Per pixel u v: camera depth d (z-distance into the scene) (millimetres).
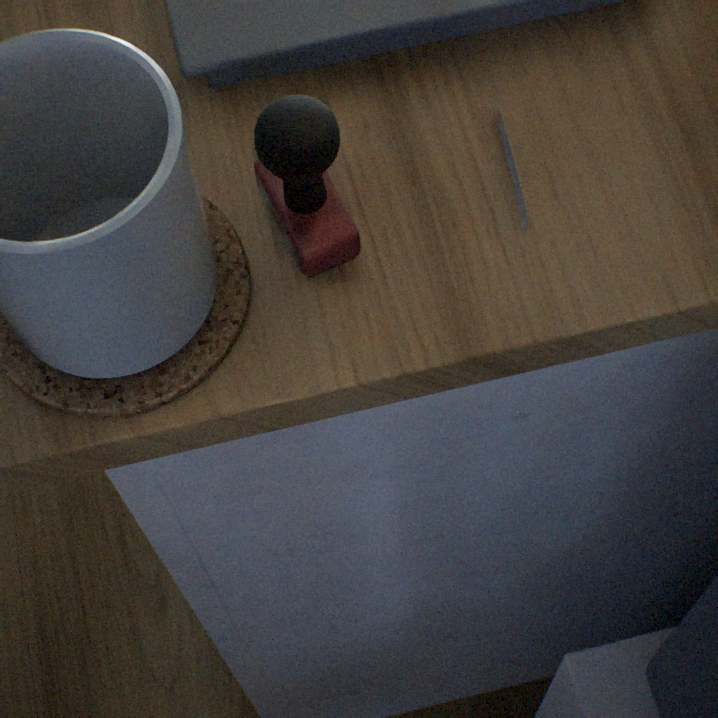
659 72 503
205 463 507
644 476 660
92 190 467
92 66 405
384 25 489
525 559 752
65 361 433
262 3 496
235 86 508
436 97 502
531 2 494
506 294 462
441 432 537
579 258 467
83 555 1196
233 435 463
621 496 682
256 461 517
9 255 363
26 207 453
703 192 478
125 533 1204
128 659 1152
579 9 516
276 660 833
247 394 449
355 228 456
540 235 472
